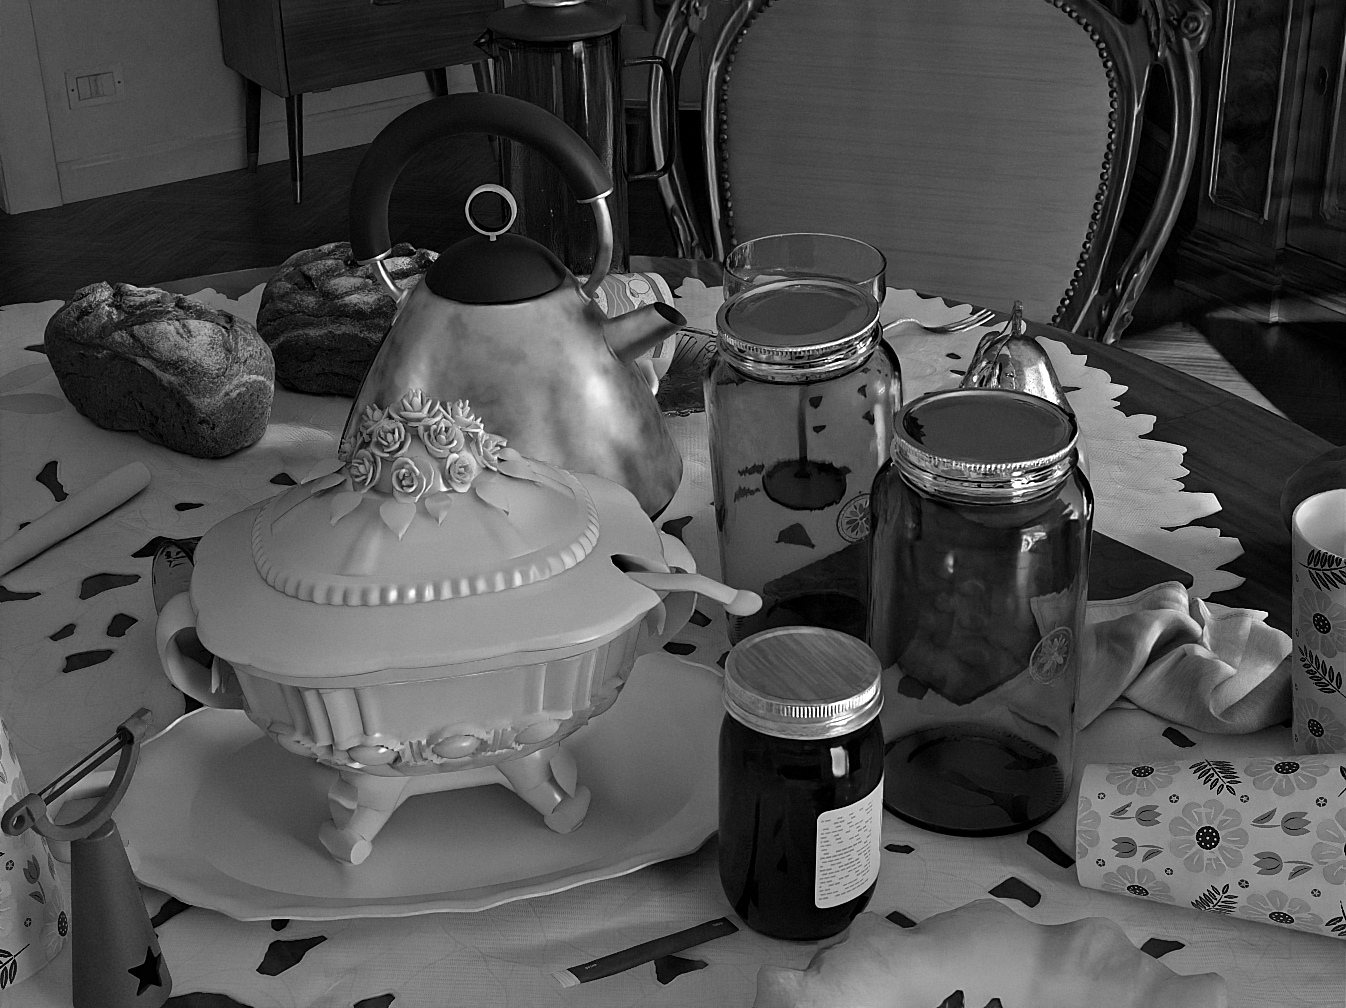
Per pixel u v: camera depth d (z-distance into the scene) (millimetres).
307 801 1103
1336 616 1058
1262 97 3544
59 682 1222
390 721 997
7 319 1720
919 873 1047
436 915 1025
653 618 1066
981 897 1029
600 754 1136
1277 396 3389
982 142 2025
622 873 1024
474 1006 966
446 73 4721
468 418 1020
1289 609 1268
